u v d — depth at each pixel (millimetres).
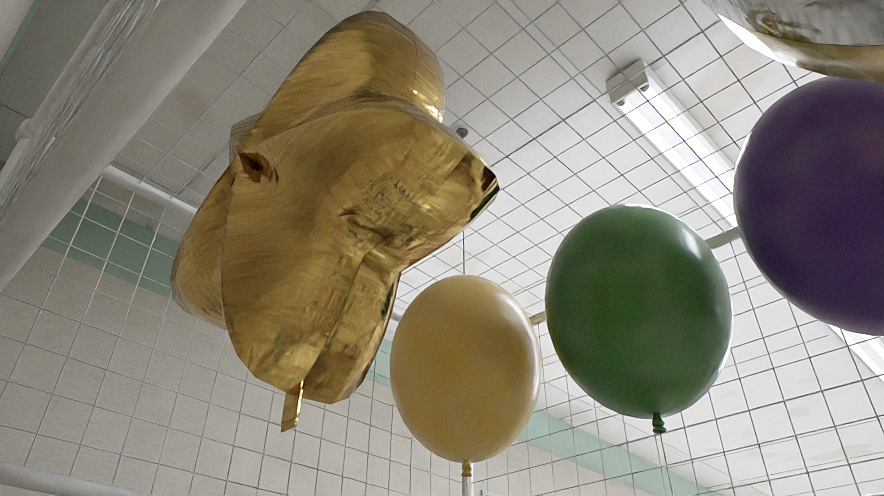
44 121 743
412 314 1039
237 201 569
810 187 646
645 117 1689
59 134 419
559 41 1570
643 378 790
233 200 572
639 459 4054
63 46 1598
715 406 3405
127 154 1907
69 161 283
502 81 1671
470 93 1704
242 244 540
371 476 2445
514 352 977
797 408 3413
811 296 673
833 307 659
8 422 1659
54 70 1658
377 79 605
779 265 691
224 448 2060
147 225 2177
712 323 796
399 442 2624
